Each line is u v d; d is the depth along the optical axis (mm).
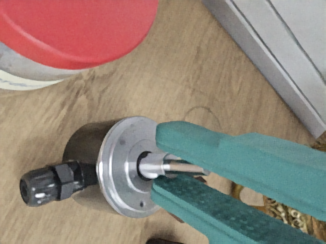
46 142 203
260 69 387
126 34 129
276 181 117
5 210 181
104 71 241
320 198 105
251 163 124
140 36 134
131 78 256
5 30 104
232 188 316
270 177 118
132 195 180
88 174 182
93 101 230
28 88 159
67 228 203
